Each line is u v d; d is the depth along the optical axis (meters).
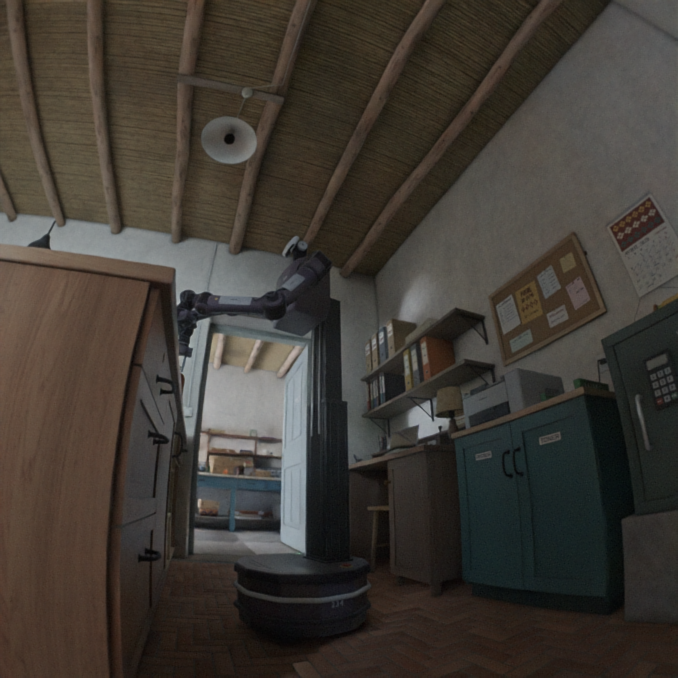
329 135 2.315
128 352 0.560
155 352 0.708
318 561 1.202
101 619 0.375
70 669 0.314
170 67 1.701
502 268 2.100
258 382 6.472
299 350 5.513
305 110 2.110
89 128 1.985
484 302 2.238
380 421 3.277
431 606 1.246
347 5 1.419
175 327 0.821
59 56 1.393
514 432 1.283
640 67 1.023
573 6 1.173
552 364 1.656
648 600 0.599
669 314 0.756
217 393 6.095
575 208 1.556
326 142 2.368
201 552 2.604
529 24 1.322
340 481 1.340
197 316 1.730
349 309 3.650
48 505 0.412
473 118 2.098
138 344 0.585
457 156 2.435
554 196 1.697
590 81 1.352
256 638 0.931
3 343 0.464
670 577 0.566
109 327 0.561
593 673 0.458
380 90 1.879
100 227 2.923
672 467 0.683
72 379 0.502
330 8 1.439
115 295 0.586
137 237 3.045
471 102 1.898
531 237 1.871
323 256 1.448
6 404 0.435
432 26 1.515
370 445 3.142
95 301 0.566
